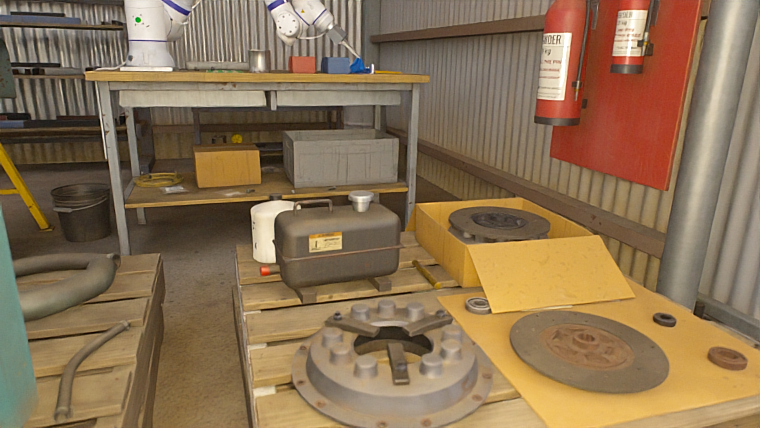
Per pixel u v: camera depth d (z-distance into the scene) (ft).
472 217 5.728
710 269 6.390
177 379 4.988
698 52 5.791
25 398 2.989
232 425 4.381
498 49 9.686
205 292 6.832
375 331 3.440
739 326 5.864
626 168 6.354
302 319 4.246
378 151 8.864
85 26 12.159
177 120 15.375
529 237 5.137
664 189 5.838
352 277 4.675
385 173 9.029
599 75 6.681
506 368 3.594
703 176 5.408
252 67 7.576
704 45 5.236
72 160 14.844
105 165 14.471
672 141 5.691
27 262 4.915
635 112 6.158
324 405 3.018
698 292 6.465
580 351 3.653
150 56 7.375
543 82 6.724
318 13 7.859
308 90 7.834
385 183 9.056
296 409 3.160
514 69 9.284
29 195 8.848
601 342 3.777
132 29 7.305
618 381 3.329
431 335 3.513
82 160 14.922
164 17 7.534
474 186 10.963
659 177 5.891
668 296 5.872
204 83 7.350
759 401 3.325
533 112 8.813
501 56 9.669
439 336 3.503
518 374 3.527
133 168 9.220
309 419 3.075
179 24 7.987
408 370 3.113
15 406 2.898
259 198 8.050
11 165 8.640
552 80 6.611
